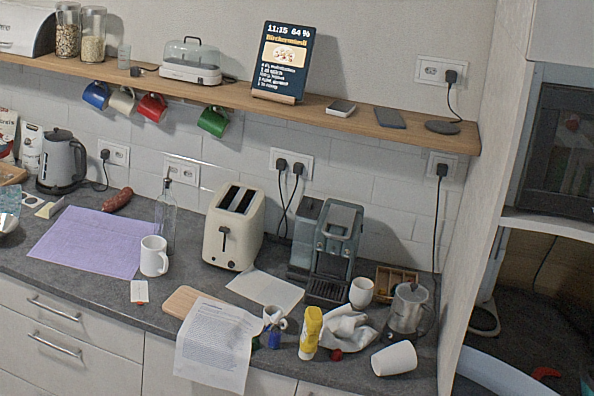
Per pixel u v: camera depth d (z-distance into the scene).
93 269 1.747
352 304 1.600
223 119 1.956
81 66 2.039
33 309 1.727
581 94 1.025
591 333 1.397
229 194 1.935
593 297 1.535
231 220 1.743
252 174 1.997
